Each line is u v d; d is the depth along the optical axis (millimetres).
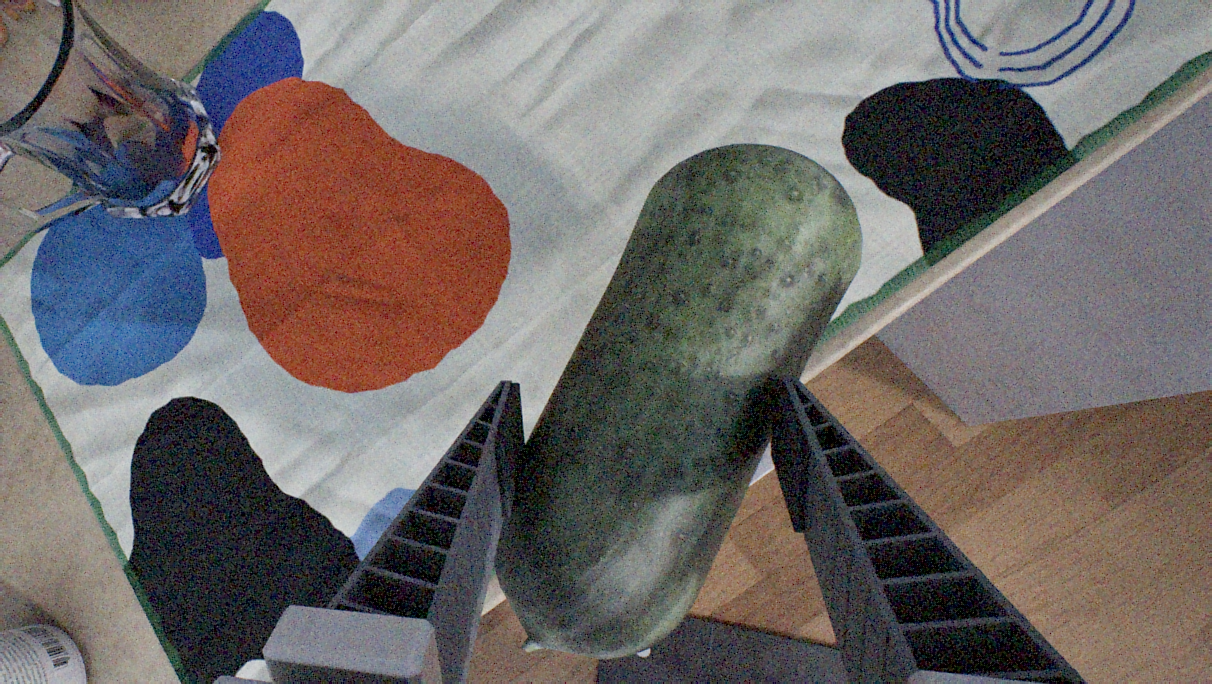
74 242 368
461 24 311
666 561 177
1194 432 813
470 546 151
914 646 108
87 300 359
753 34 268
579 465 185
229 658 303
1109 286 522
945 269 236
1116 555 821
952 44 245
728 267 183
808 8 263
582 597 176
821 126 255
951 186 239
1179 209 429
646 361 185
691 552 180
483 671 1043
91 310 357
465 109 304
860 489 142
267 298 323
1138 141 225
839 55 257
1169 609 798
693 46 275
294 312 317
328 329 310
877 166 247
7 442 364
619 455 181
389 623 121
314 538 298
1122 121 225
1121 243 485
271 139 335
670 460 178
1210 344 479
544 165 288
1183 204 424
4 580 352
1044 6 237
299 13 341
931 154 242
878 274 242
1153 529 813
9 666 291
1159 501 815
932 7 249
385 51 321
